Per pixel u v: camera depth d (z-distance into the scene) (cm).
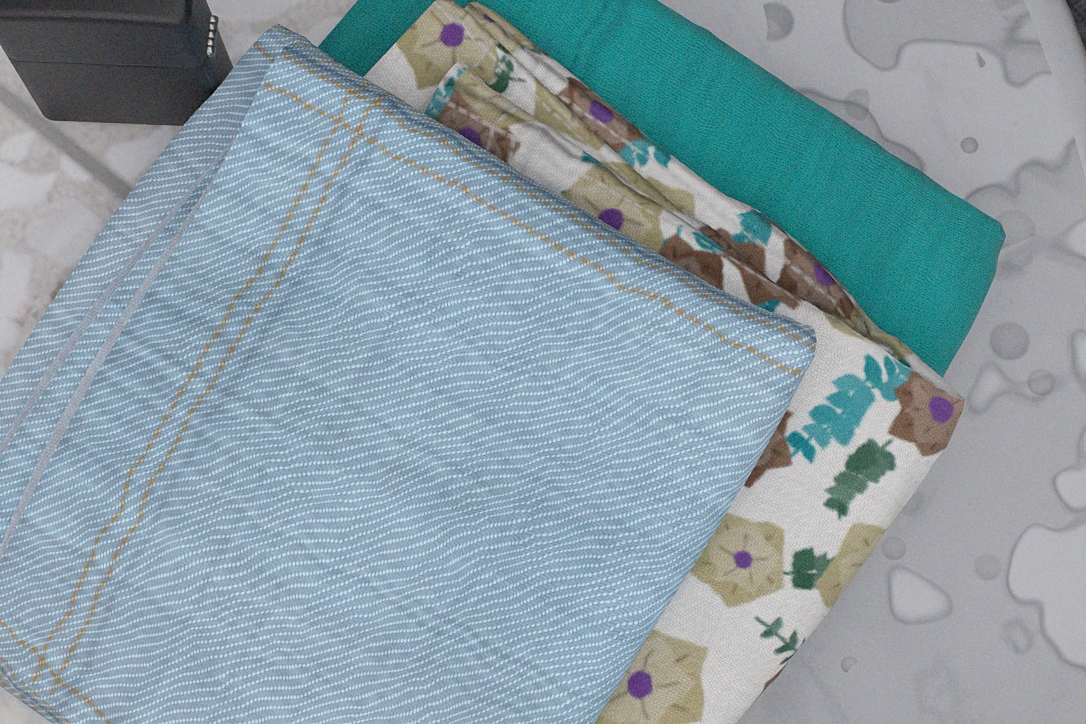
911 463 50.2
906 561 52.4
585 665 48.1
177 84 52.5
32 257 54.5
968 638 52.0
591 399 49.3
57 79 52.6
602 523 48.6
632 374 49.2
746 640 49.5
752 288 50.6
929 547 52.4
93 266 52.3
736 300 49.4
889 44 54.9
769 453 50.2
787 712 51.8
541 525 48.8
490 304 50.0
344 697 49.2
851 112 54.6
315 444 49.7
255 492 49.8
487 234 50.0
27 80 52.8
